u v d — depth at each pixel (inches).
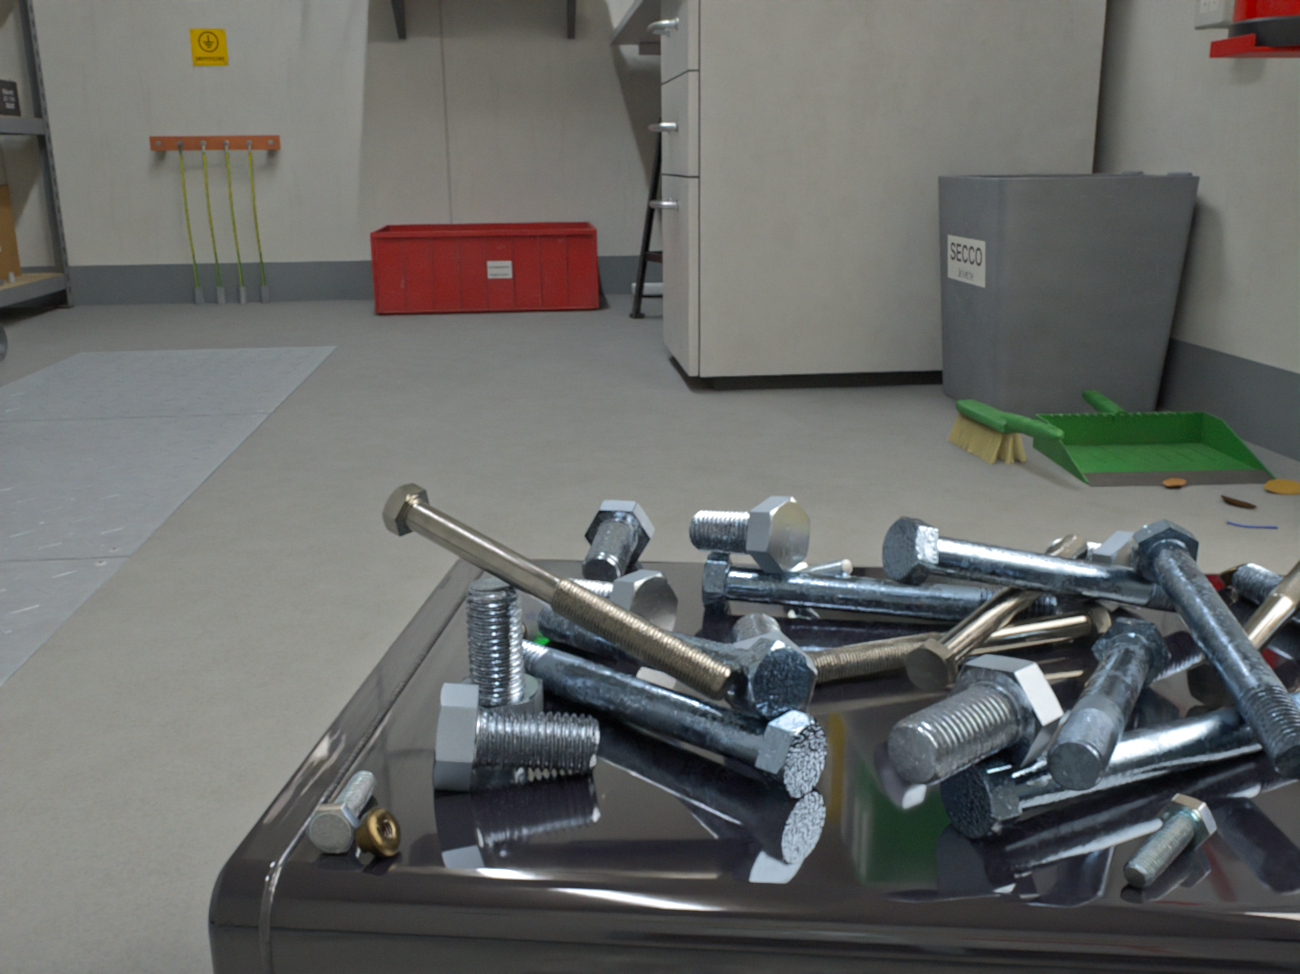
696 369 83.79
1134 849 13.33
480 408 79.97
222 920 12.90
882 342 84.55
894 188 81.79
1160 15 76.39
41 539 52.92
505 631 15.94
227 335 114.64
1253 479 60.38
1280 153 64.77
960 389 79.46
